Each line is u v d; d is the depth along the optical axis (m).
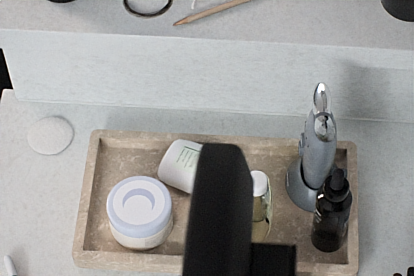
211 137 1.217
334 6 1.162
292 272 0.338
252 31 1.141
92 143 1.214
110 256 1.127
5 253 1.158
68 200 1.198
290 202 1.181
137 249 1.143
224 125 1.257
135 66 1.211
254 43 1.135
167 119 1.263
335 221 1.083
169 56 1.166
